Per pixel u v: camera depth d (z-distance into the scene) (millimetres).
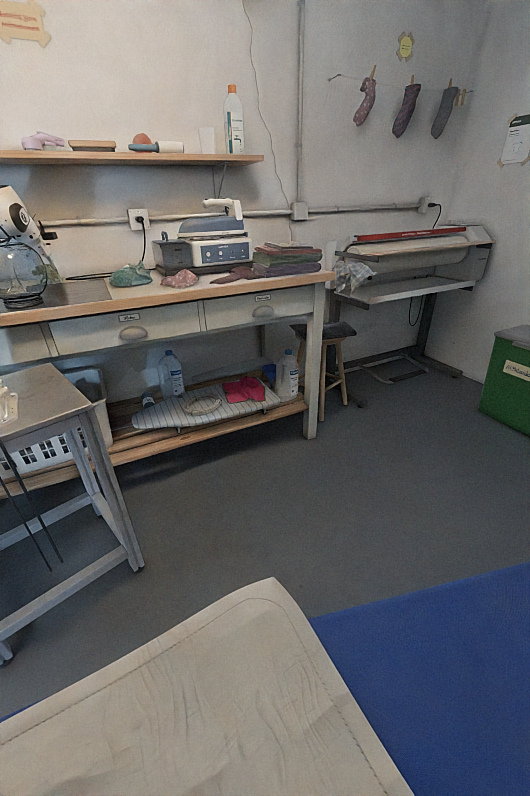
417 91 1781
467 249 2092
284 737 191
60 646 1029
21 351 1104
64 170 1398
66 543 1347
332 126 1774
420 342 2642
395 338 2671
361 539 1319
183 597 1146
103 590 1176
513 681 212
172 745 190
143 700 207
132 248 1626
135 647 1020
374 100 1719
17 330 1074
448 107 1888
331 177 1889
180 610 1109
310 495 1525
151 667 222
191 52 1406
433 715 199
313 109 1700
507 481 1560
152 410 1633
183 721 199
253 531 1367
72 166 1403
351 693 209
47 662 993
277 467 1694
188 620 247
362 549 1281
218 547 1309
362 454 1759
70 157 1232
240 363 2008
